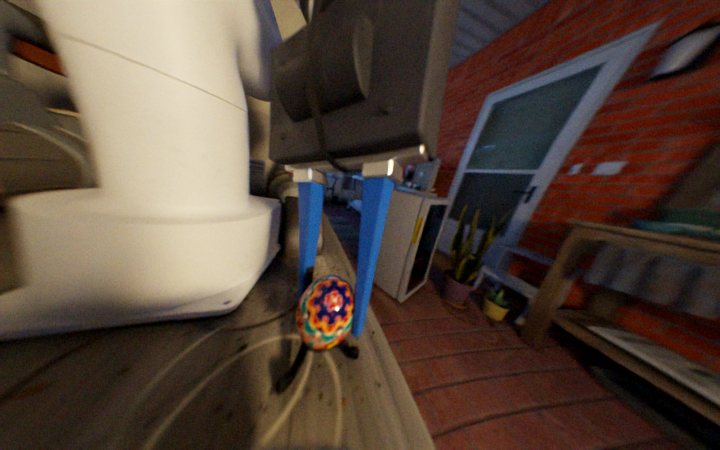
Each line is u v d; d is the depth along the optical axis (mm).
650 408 1266
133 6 134
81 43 137
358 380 139
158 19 138
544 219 1820
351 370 144
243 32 180
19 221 146
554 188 1795
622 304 1517
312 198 152
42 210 145
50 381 132
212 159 165
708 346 1341
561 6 2049
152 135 148
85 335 154
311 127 133
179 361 139
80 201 163
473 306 1633
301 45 141
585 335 1276
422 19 94
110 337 152
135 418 118
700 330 1352
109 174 154
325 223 452
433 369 1035
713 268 953
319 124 119
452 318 1423
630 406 1237
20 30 256
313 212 154
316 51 111
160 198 158
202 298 174
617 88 1652
